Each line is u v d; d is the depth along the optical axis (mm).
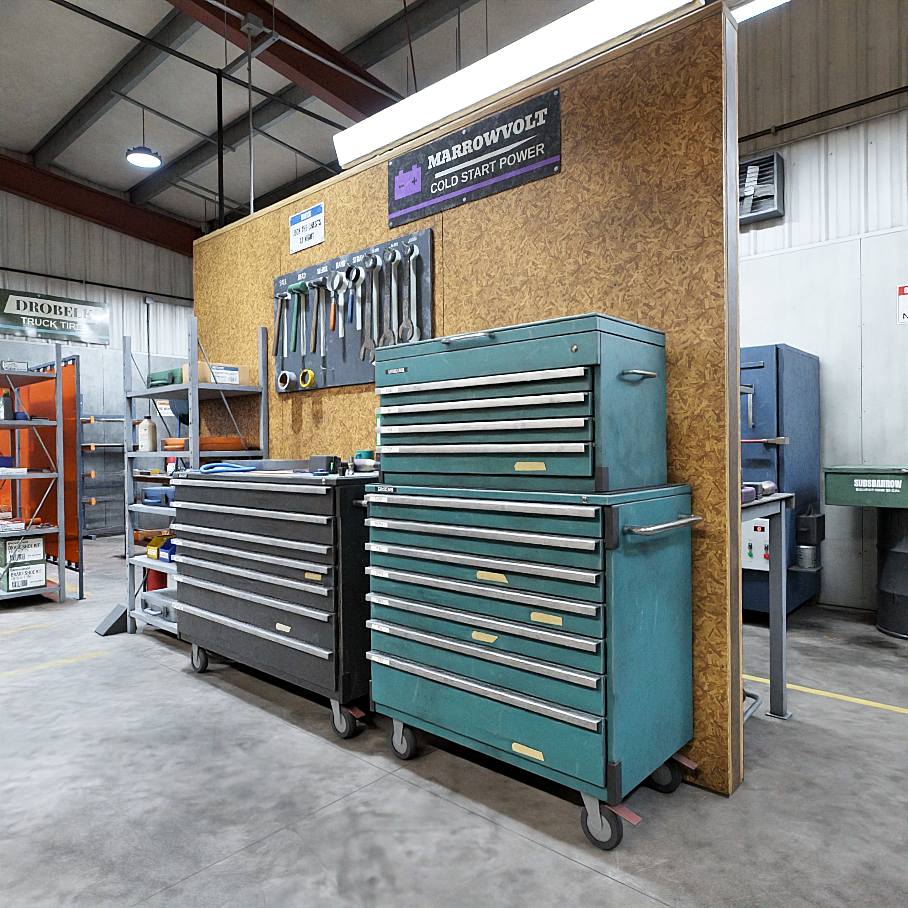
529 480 1901
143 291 9010
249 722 2649
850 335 4328
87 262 8542
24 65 6249
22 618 4349
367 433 3157
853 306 4315
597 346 1730
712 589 2064
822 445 4448
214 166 7985
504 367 1934
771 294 4650
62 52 6021
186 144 7547
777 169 4475
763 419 3851
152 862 1756
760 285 4698
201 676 3194
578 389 1768
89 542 7943
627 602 1765
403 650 2211
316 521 2431
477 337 1954
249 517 2791
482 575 1974
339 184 3272
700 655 2092
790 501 2673
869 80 4253
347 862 1746
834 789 2084
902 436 4145
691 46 2083
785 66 4568
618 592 1727
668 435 2152
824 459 4441
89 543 7857
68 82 6490
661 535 1925
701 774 2094
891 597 3719
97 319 8614
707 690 2079
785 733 2491
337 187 3283
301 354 3474
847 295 4337
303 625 2541
